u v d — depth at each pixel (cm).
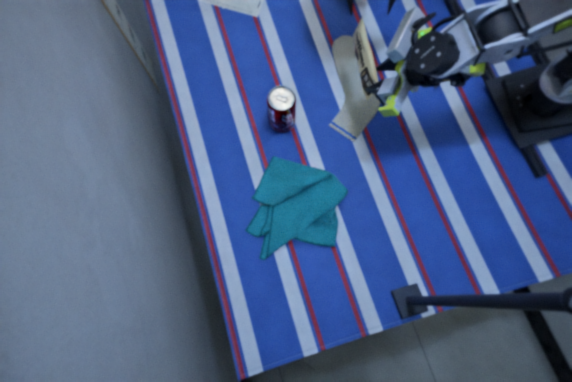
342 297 82.8
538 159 90.0
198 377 94.6
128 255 71.5
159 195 105.2
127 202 78.9
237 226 87.3
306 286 83.5
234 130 94.3
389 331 162.9
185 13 104.0
